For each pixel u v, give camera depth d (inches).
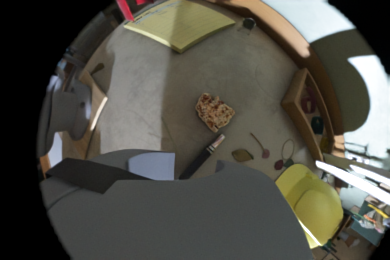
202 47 4.23
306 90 6.56
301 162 8.56
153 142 4.90
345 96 4.07
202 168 5.95
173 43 3.36
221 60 4.76
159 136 4.94
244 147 6.36
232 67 5.03
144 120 4.50
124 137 4.31
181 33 3.21
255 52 5.05
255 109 6.01
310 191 5.77
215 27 3.52
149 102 4.36
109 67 2.60
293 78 6.09
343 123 6.52
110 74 2.86
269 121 6.46
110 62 2.48
